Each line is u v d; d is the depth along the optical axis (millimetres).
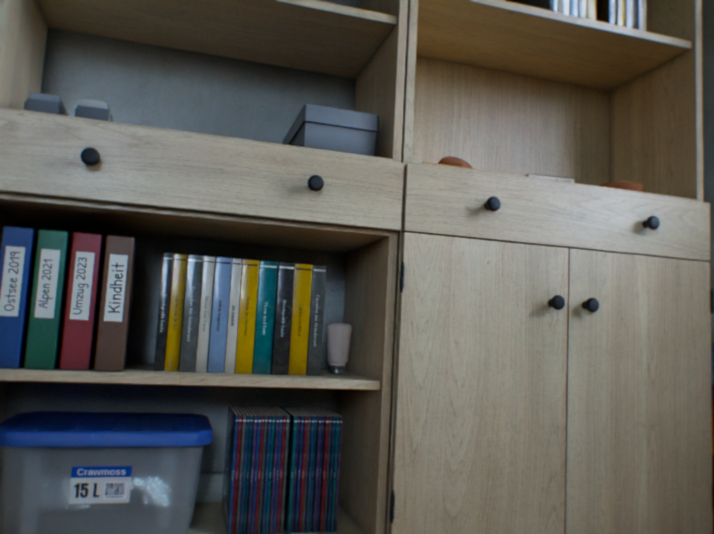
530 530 1258
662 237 1415
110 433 1104
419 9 1411
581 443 1309
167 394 1424
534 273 1313
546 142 1740
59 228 1391
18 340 1075
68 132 1080
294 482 1237
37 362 1080
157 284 1439
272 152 1178
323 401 1524
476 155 1674
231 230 1286
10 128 1054
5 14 1089
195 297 1210
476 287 1273
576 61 1632
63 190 1069
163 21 1350
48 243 1102
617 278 1371
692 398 1399
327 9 1269
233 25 1351
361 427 1327
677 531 1356
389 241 1250
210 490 1419
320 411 1341
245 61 1544
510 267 1299
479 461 1240
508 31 1491
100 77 1445
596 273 1357
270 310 1252
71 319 1101
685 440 1383
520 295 1299
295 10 1274
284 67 1571
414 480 1199
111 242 1131
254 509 1206
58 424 1185
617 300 1366
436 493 1209
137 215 1162
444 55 1636
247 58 1514
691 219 1442
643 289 1387
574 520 1288
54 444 1076
